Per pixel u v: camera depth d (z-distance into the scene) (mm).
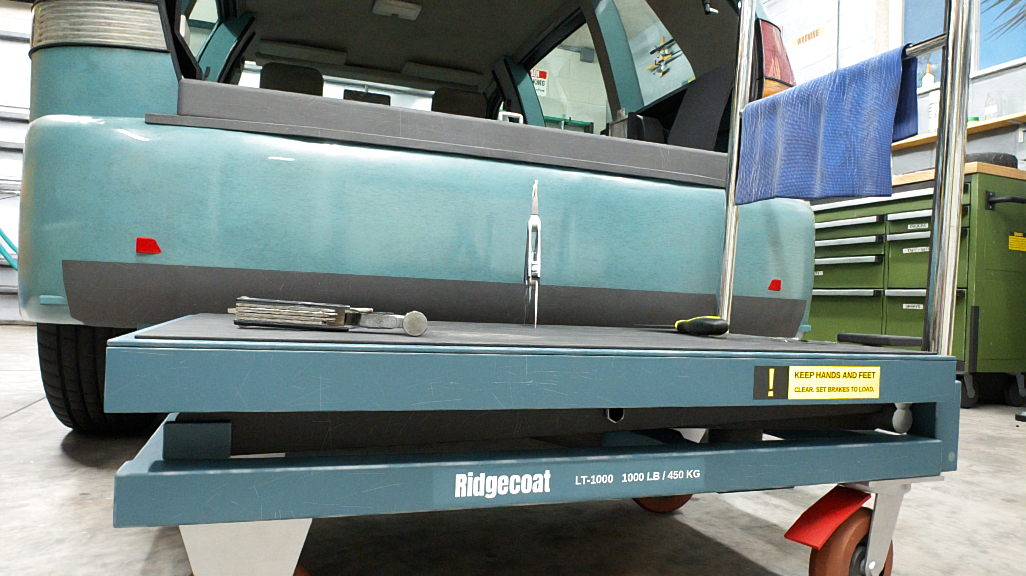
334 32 2836
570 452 609
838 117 953
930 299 784
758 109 1107
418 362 527
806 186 1003
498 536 971
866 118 905
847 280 3063
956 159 775
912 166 3310
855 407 770
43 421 1591
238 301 599
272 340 501
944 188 780
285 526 525
